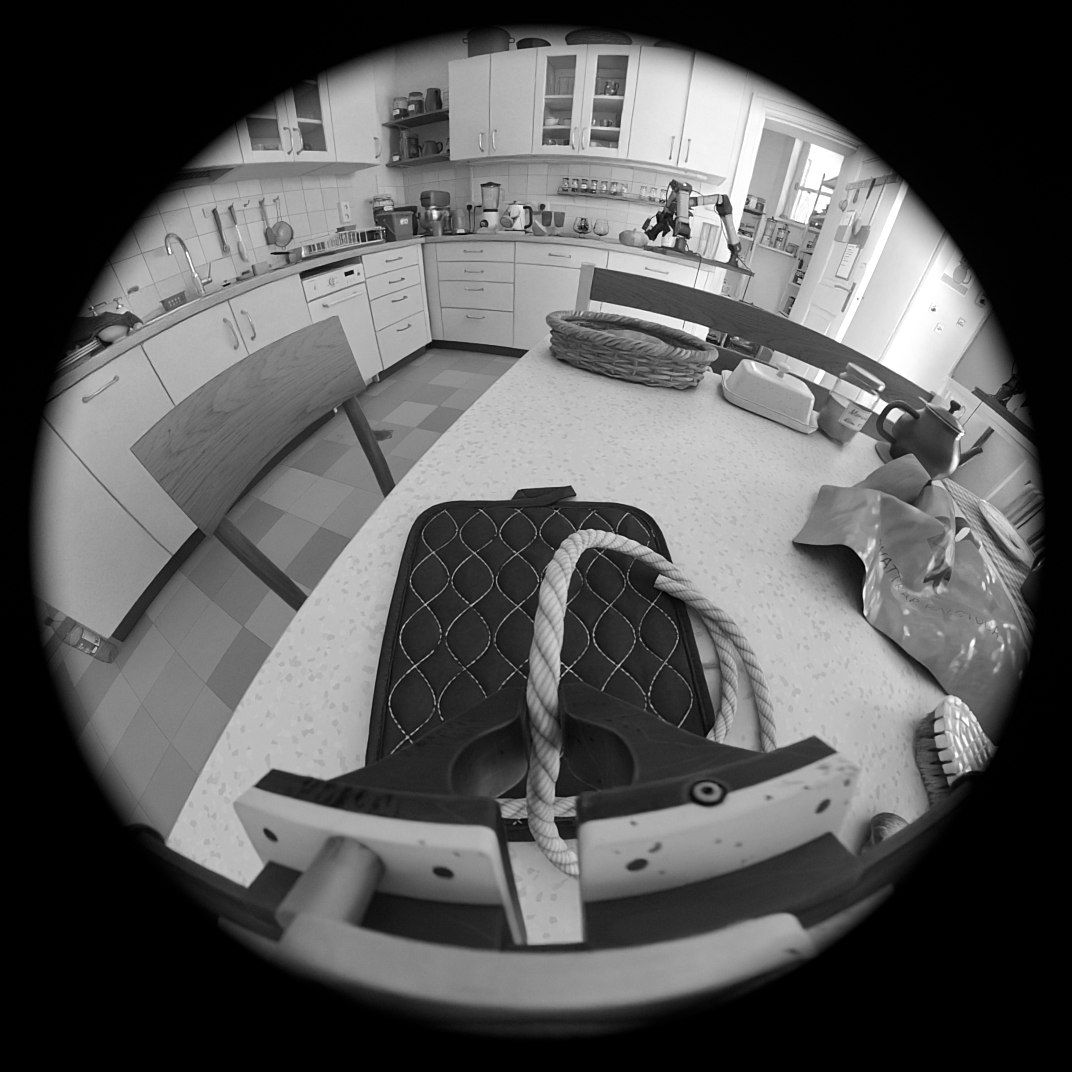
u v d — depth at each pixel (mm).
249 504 1252
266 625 905
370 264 1424
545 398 387
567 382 421
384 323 1748
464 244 1688
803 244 1809
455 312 2093
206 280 889
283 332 1138
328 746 144
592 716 78
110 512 630
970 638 148
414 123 1310
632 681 176
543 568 225
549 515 256
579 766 78
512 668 179
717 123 876
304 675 167
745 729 160
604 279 809
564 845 99
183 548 1004
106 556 632
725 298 728
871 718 153
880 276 1141
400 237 1548
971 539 247
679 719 162
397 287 1707
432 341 2398
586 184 1536
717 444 350
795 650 192
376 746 144
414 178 1716
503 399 381
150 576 821
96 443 535
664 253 1193
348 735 150
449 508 255
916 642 174
